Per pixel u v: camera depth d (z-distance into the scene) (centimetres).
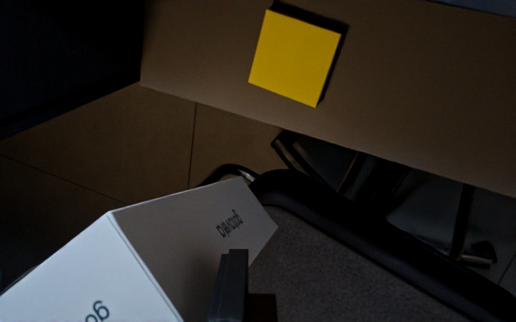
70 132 151.0
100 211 161.7
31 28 36.4
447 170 43.5
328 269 68.9
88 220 166.3
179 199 13.5
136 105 135.5
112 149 146.8
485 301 63.6
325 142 116.6
